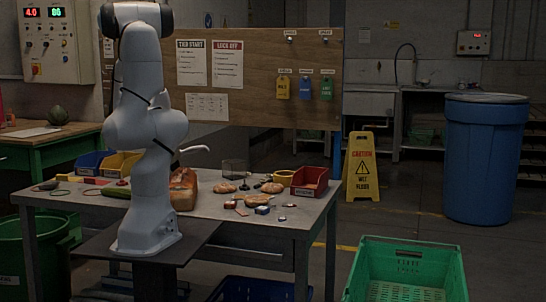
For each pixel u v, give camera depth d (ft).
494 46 18.880
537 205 13.918
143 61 4.365
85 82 9.739
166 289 4.855
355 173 14.201
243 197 6.054
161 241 4.624
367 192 14.185
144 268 4.780
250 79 6.991
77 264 10.062
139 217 4.529
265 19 18.604
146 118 4.454
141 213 4.557
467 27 18.735
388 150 19.172
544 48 18.391
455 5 18.815
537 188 15.567
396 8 19.469
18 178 11.197
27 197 6.142
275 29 6.737
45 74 9.782
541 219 12.801
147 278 4.797
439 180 16.448
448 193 12.692
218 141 14.313
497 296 8.871
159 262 4.274
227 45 6.990
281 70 6.827
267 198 5.861
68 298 7.934
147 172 4.553
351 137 14.259
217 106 7.228
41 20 9.552
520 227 12.235
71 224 10.004
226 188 6.281
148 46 4.375
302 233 5.118
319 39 6.586
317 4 20.354
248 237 5.401
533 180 16.486
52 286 7.556
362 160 14.233
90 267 9.939
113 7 4.513
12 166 8.577
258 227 5.257
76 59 9.495
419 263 6.758
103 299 7.145
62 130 9.214
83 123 10.109
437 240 11.404
